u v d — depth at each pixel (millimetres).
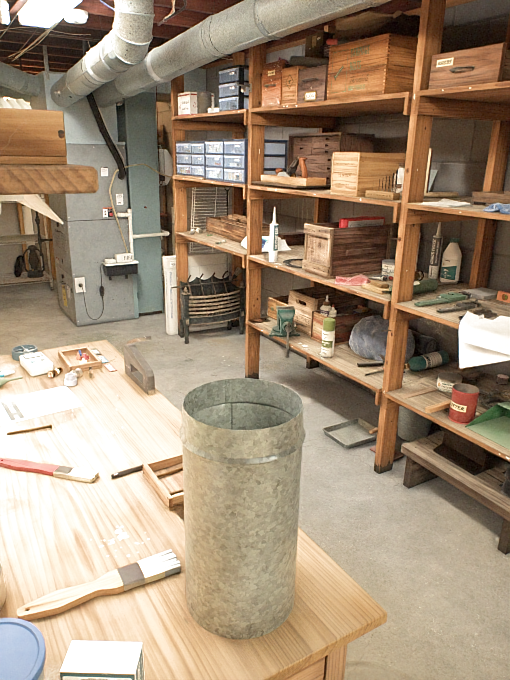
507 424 2187
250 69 3032
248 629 697
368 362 2759
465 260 2730
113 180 4503
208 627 710
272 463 628
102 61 2876
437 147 2770
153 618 730
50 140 427
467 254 2714
